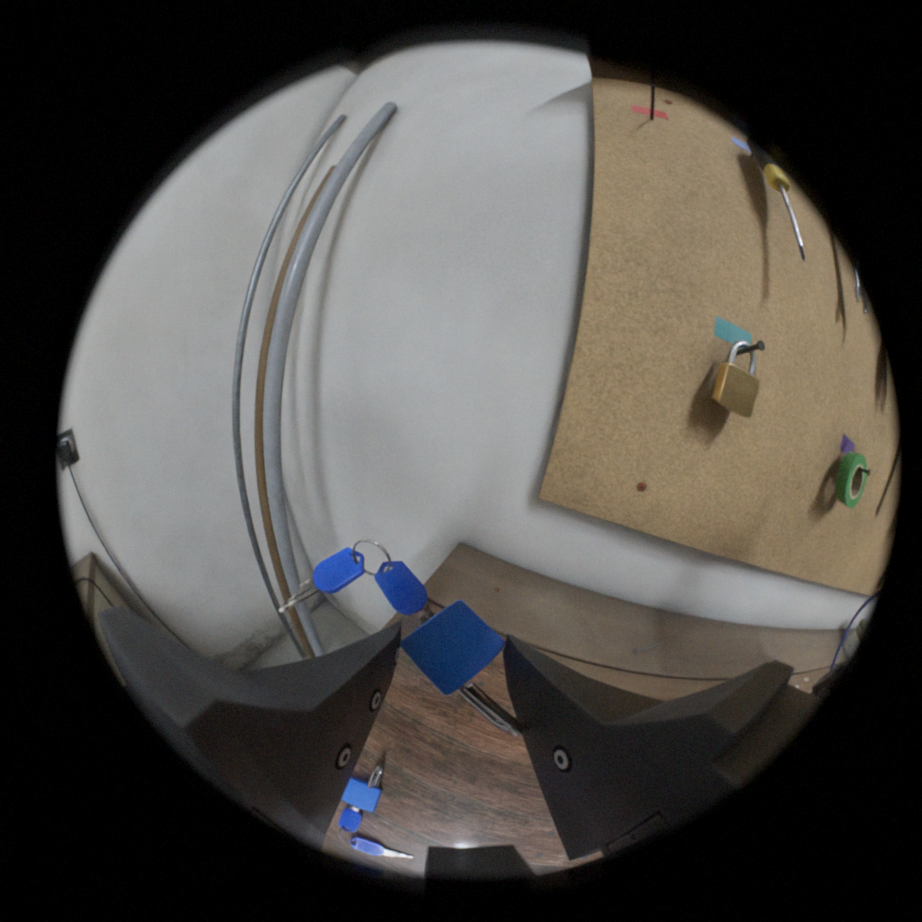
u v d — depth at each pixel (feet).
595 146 0.302
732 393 0.401
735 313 0.378
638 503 0.715
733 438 0.503
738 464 0.512
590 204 0.508
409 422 1.151
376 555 1.726
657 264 0.444
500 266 0.741
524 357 0.838
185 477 1.125
